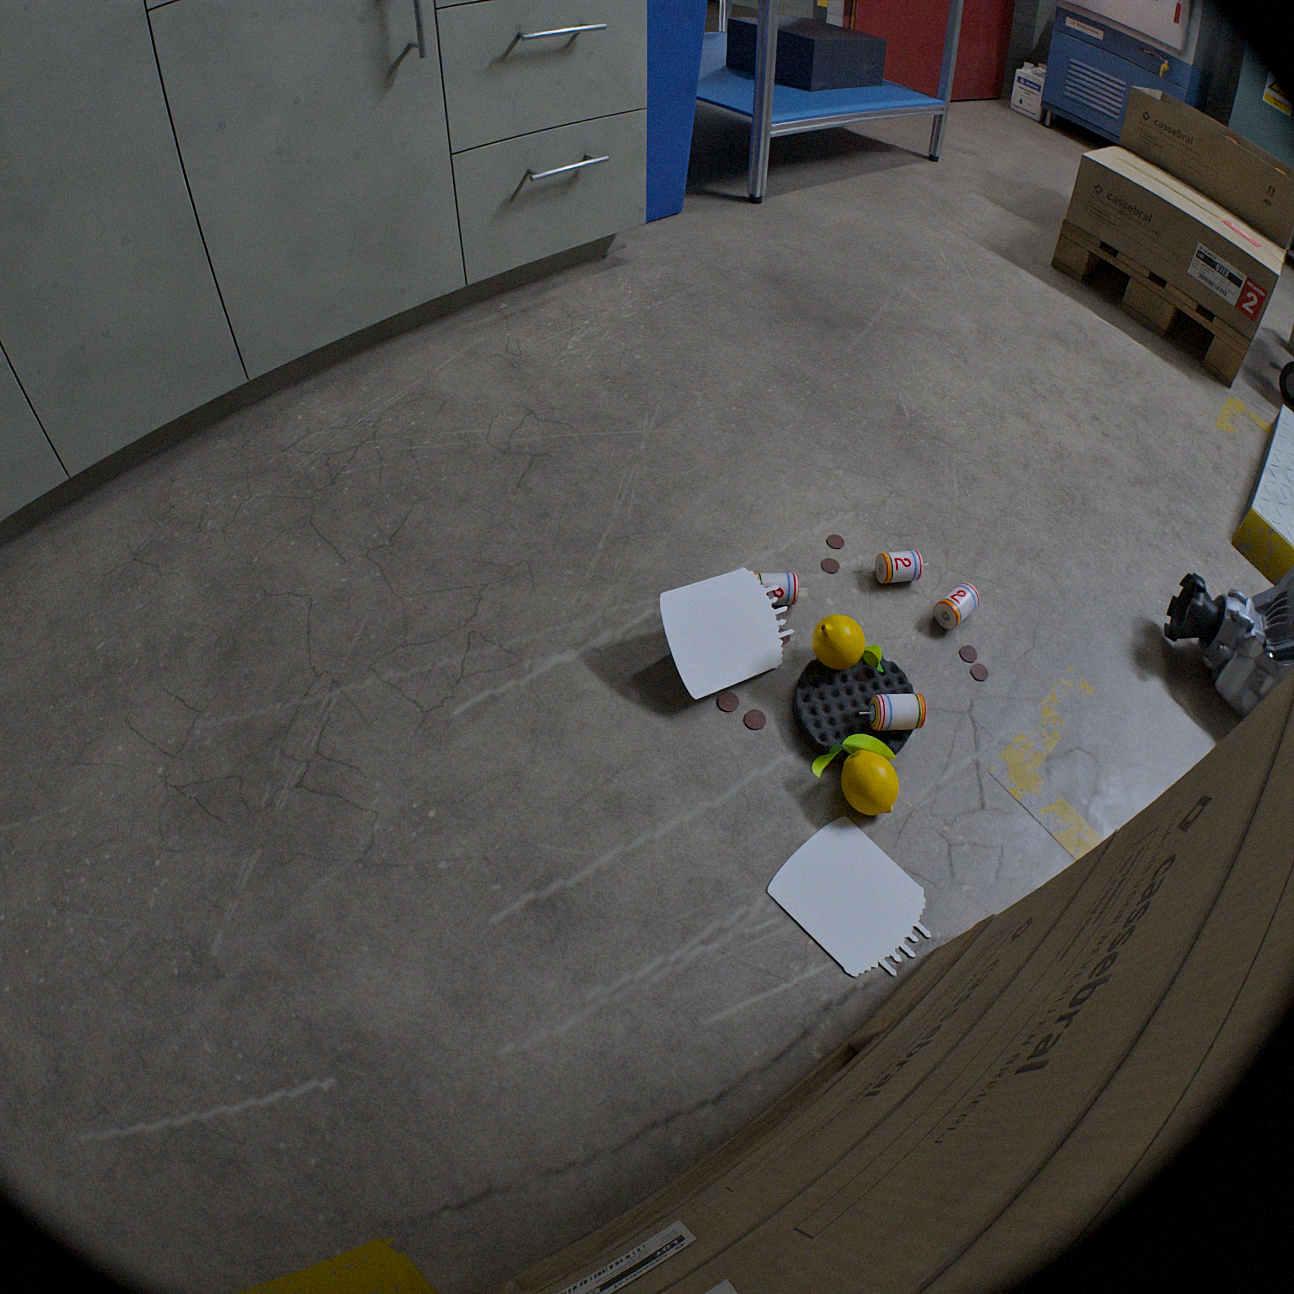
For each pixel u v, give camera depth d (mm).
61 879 701
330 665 905
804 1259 182
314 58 881
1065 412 1194
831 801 765
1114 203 1342
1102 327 1413
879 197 1818
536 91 1133
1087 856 401
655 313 1390
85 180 787
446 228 1220
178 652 921
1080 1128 129
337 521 1064
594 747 825
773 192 1805
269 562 1018
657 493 1075
